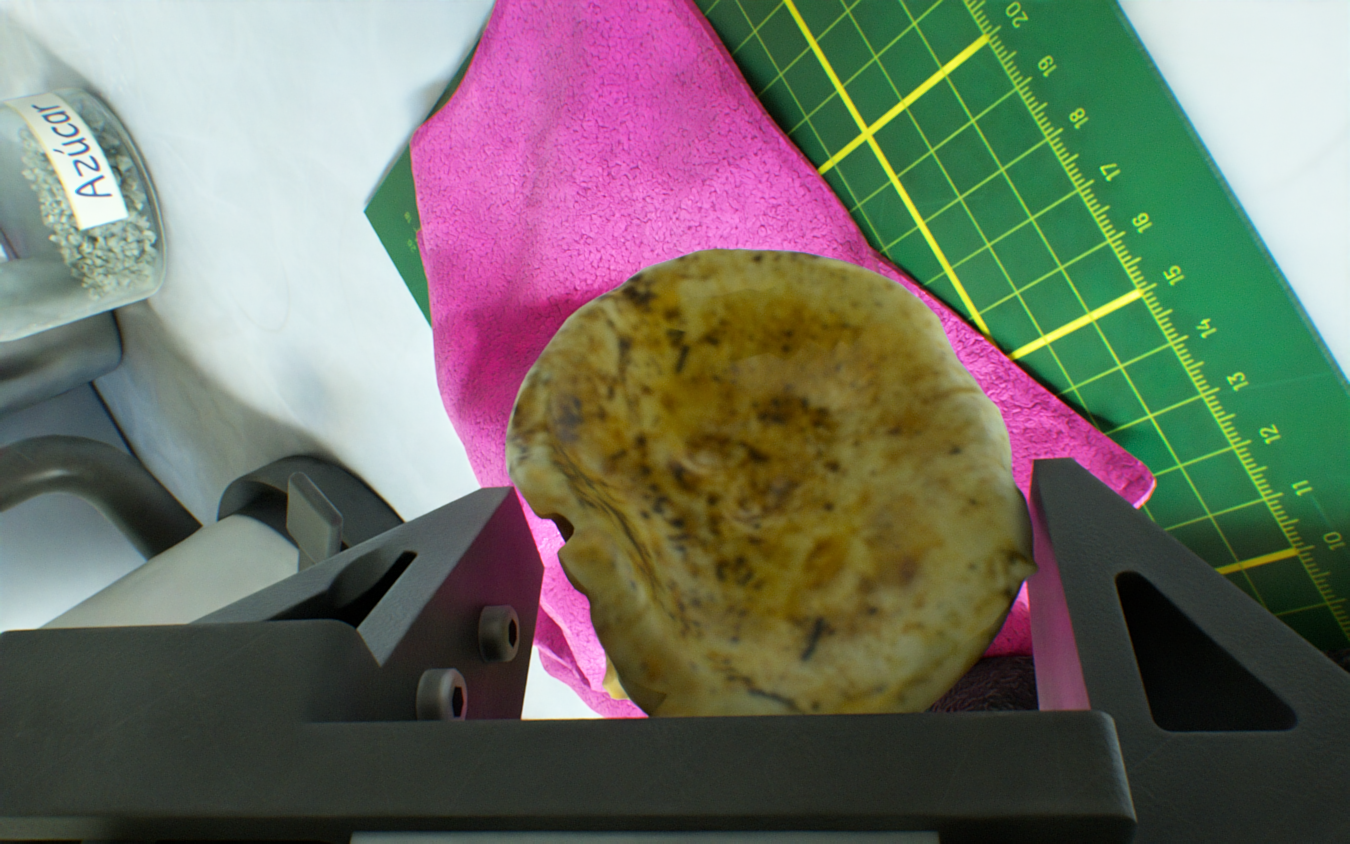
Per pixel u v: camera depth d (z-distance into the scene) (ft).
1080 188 0.615
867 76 0.679
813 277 0.458
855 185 0.715
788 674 0.378
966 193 0.664
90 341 1.746
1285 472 0.597
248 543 1.342
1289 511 0.604
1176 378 0.619
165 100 1.367
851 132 0.702
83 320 1.732
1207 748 0.312
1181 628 0.351
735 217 0.753
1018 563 0.382
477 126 0.924
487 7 0.907
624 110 0.801
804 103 0.718
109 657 0.290
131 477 1.399
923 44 0.647
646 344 0.459
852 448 0.433
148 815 0.256
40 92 1.635
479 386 0.843
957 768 0.234
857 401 0.443
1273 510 0.610
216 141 1.316
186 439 1.767
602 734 0.252
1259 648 0.333
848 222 0.715
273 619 0.342
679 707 0.364
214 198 1.377
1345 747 0.306
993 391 0.678
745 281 0.462
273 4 1.122
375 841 0.252
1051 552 0.376
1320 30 0.521
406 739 0.259
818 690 0.371
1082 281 0.635
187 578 1.297
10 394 1.683
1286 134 0.547
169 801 0.258
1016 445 0.662
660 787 0.241
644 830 0.243
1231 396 0.602
